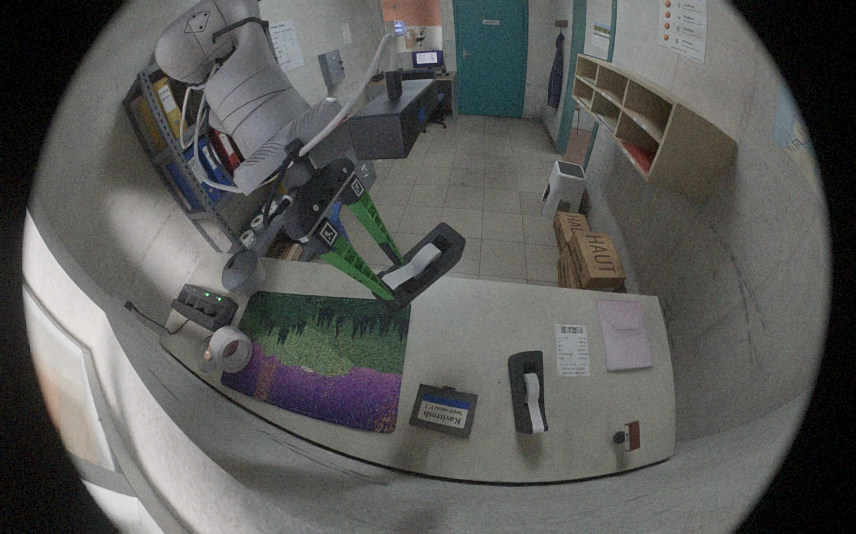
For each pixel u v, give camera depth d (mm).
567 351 465
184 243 979
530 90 2885
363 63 2552
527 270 1644
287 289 628
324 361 499
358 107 2741
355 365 491
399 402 443
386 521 145
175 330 564
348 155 1861
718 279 464
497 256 1737
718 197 443
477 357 485
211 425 209
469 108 3363
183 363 496
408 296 320
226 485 109
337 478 240
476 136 2919
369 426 413
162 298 836
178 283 952
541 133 2955
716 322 450
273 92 136
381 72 2914
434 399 430
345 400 446
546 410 401
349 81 2378
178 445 121
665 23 331
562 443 355
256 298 614
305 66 1609
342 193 256
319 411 432
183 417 167
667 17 289
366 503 180
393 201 2208
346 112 111
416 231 1950
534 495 259
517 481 326
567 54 1706
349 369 486
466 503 229
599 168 1516
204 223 1112
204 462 118
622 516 107
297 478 188
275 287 636
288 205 185
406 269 332
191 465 111
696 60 293
